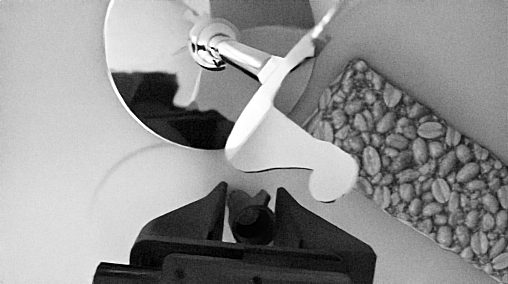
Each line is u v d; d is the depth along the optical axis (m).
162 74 0.263
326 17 0.123
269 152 0.149
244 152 0.154
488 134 0.302
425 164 0.283
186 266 0.185
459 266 0.313
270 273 0.186
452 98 0.296
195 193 0.281
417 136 0.279
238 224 0.266
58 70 0.261
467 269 0.314
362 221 0.299
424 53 0.289
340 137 0.273
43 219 0.271
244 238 0.261
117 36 0.258
